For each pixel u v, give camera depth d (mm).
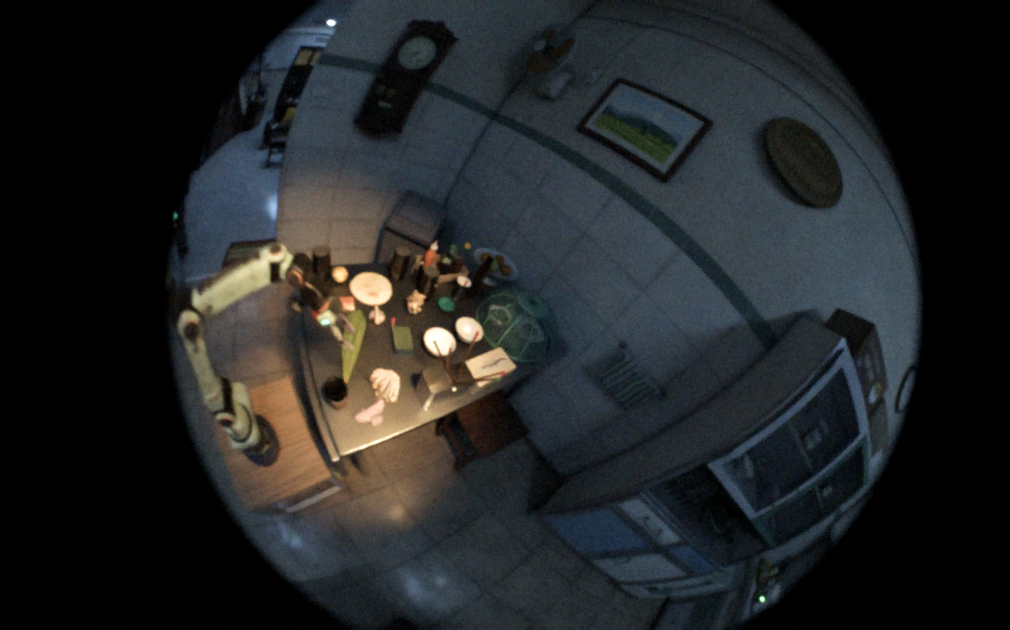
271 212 1167
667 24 580
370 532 541
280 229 840
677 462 654
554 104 1135
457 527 830
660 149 862
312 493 478
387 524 634
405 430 533
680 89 727
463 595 484
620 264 1072
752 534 456
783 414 392
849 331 310
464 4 511
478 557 731
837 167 318
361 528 527
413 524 717
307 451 378
